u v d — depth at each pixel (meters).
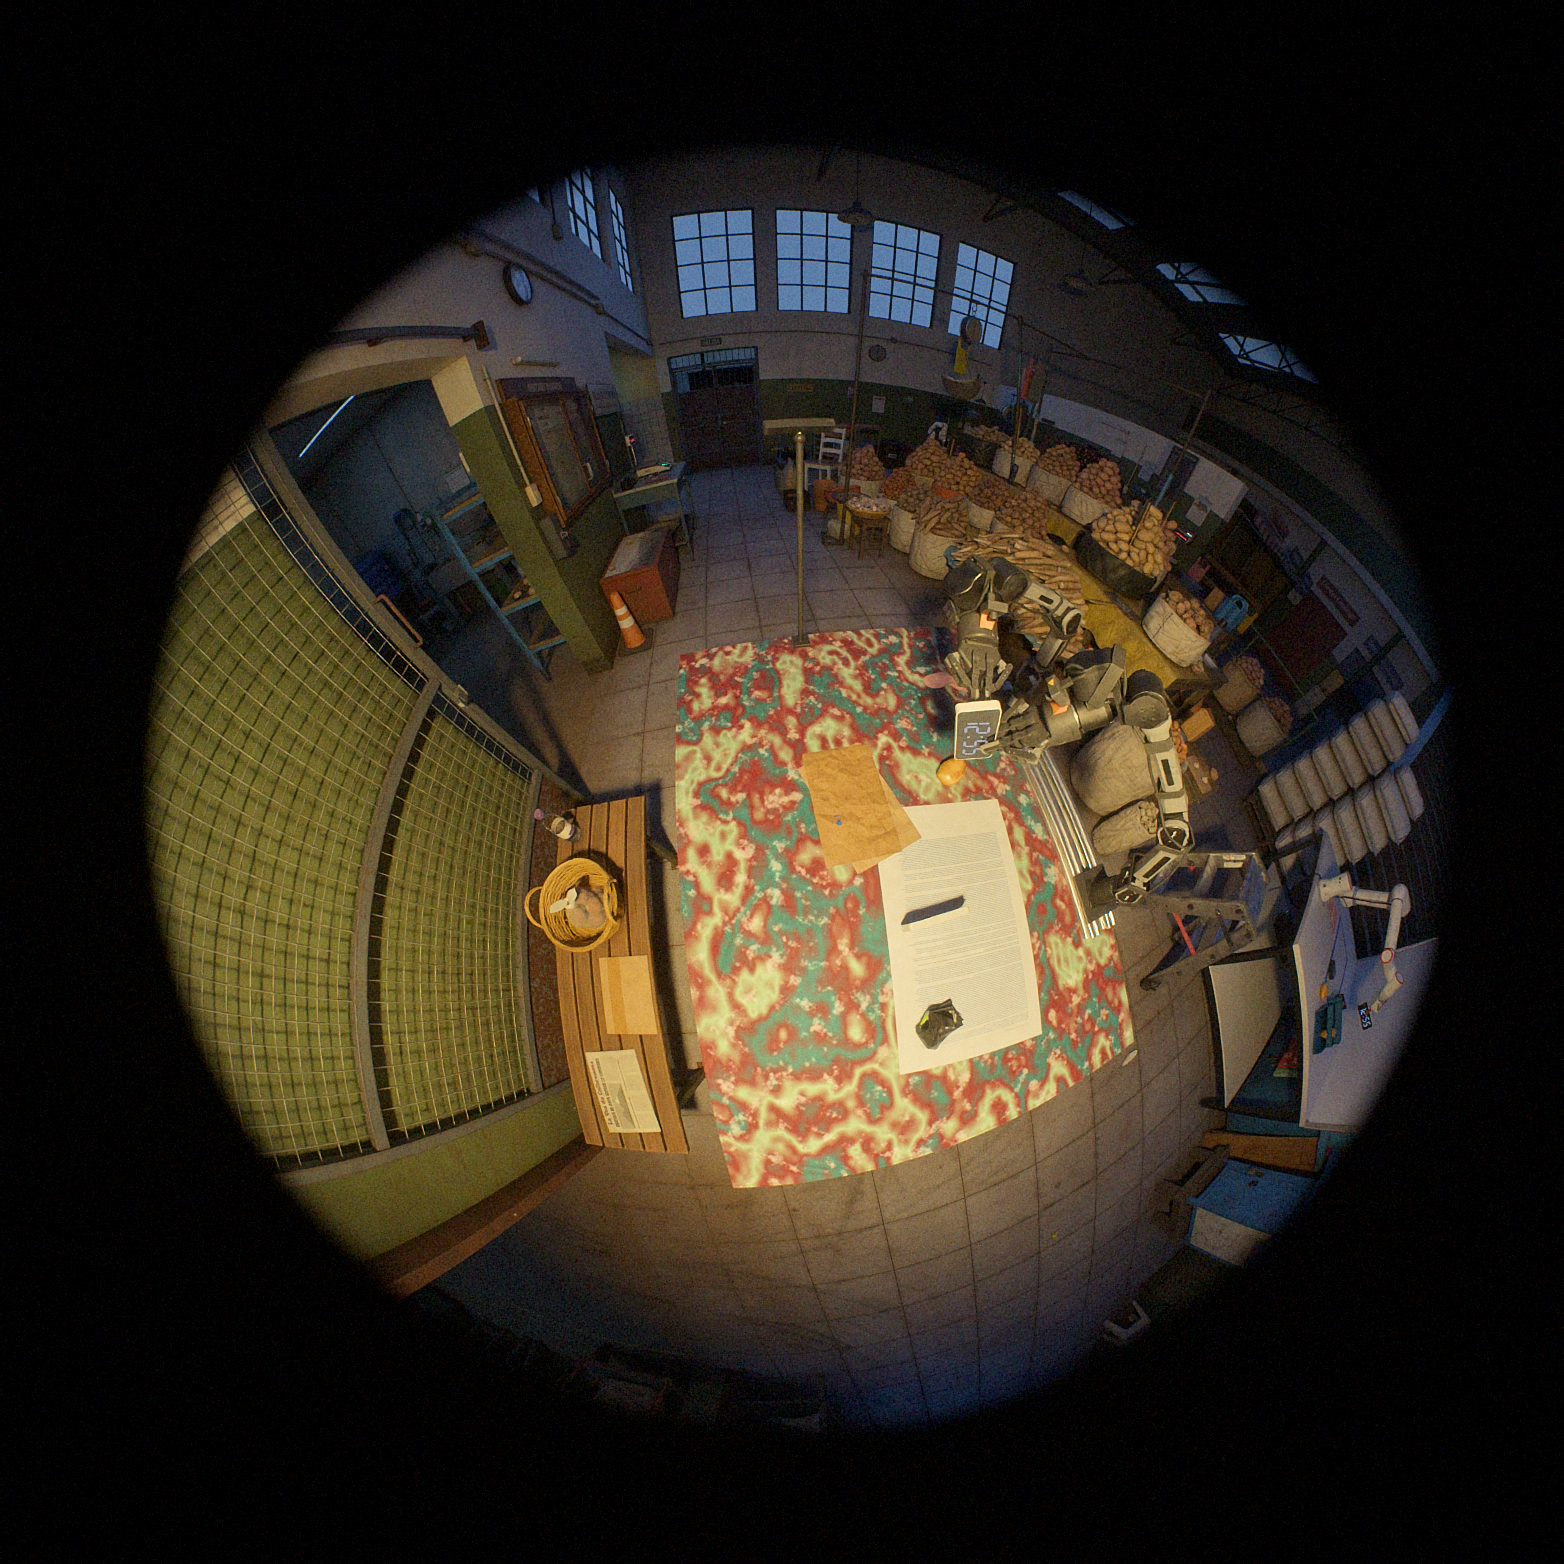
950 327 2.189
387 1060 0.237
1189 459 1.160
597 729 1.843
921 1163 0.844
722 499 3.736
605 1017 0.790
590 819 1.095
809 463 3.395
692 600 2.422
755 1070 0.566
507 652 2.301
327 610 0.226
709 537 3.036
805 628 2.215
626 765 1.725
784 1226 0.693
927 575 2.559
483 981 0.648
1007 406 2.024
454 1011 0.499
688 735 0.945
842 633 1.146
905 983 0.651
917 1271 0.488
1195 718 1.162
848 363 3.065
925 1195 0.751
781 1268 0.545
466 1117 0.334
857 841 0.801
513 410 0.584
